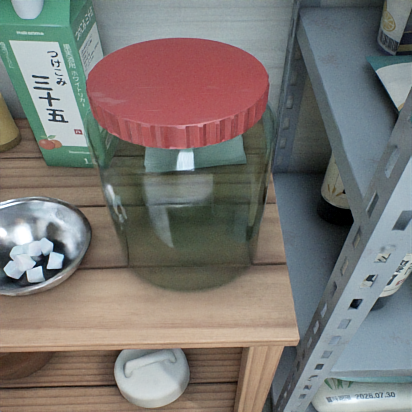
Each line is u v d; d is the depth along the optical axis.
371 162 0.422
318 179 0.902
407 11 0.493
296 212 0.844
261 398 0.735
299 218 0.834
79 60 0.544
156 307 0.538
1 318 0.528
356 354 0.661
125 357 0.978
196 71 0.398
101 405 0.977
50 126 0.632
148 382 0.940
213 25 0.663
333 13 0.623
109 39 0.677
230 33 0.674
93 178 0.683
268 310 0.535
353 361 0.654
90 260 0.584
